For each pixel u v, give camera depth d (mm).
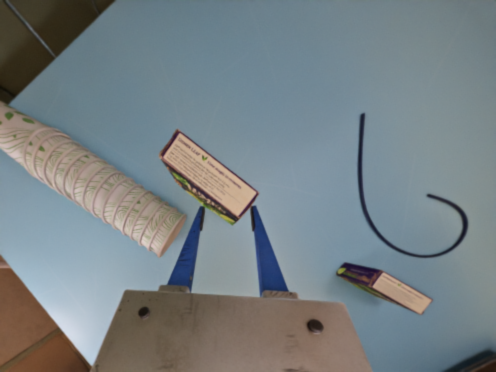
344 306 92
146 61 302
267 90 300
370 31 281
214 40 293
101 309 373
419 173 307
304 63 292
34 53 373
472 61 280
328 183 316
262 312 94
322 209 323
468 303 334
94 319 377
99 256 356
